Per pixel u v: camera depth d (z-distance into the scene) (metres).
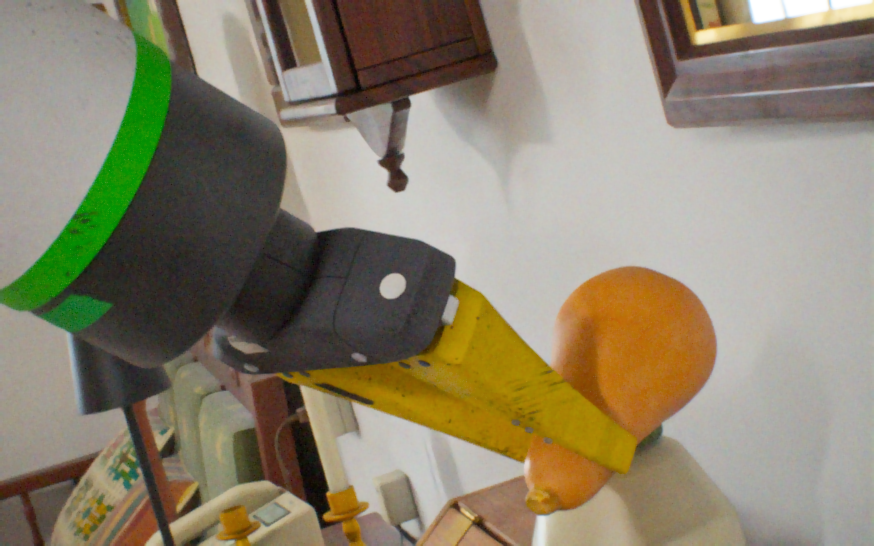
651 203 1.130
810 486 1.017
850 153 0.848
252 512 2.406
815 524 1.027
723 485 1.157
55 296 0.643
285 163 0.671
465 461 1.925
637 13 0.978
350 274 0.683
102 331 0.661
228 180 0.650
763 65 0.854
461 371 0.692
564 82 1.225
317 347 0.695
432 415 0.776
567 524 0.897
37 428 4.378
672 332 0.793
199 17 2.925
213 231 0.646
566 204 1.303
